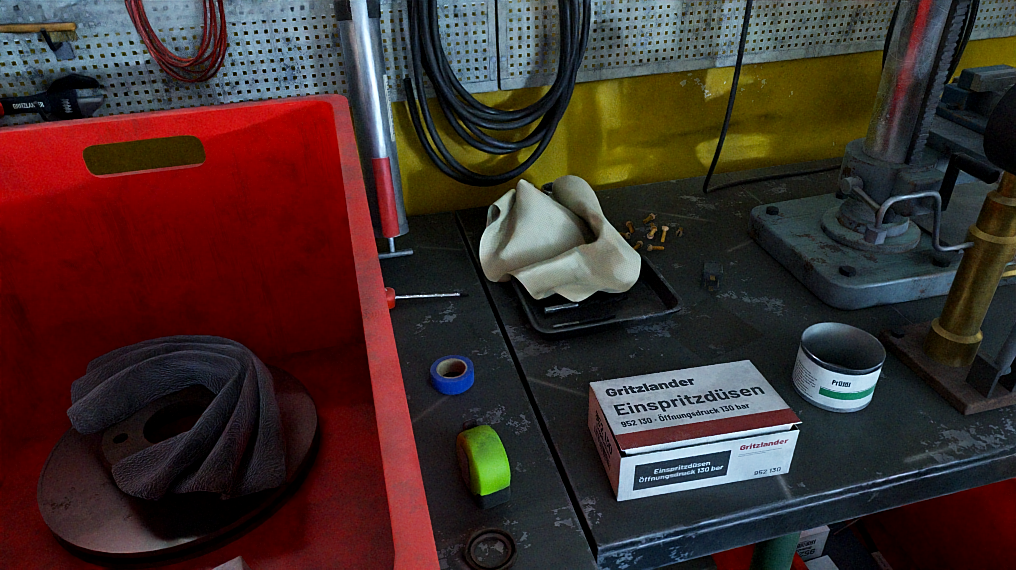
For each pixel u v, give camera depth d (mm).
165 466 611
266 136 714
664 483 676
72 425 730
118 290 761
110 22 941
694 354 860
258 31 992
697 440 659
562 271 971
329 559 614
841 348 819
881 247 964
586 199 1031
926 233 1010
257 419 683
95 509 640
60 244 720
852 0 1211
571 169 1247
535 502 679
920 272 926
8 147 661
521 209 1012
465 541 645
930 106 876
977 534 1114
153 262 754
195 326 806
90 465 685
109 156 1045
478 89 1114
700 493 683
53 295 746
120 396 694
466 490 694
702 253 1058
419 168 1175
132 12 956
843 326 805
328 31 1014
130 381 699
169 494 648
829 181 1253
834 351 824
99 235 725
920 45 850
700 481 684
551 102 1076
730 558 1131
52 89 953
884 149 927
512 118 1096
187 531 617
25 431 755
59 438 746
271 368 801
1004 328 887
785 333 890
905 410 770
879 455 718
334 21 1009
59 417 773
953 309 782
